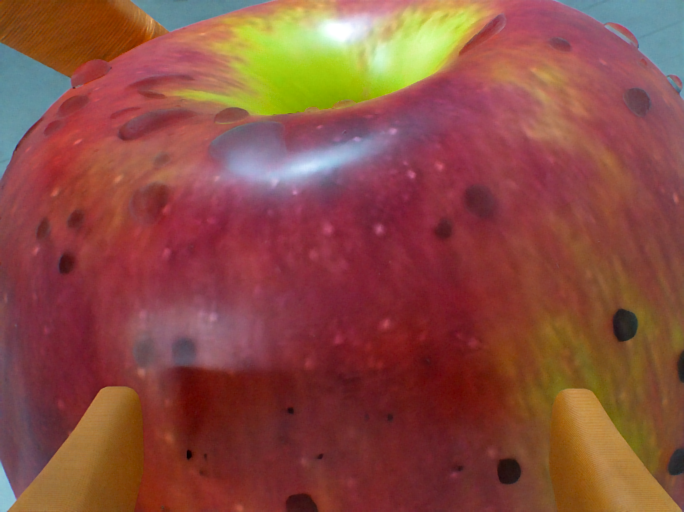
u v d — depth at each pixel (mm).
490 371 155
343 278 152
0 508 386
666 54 614
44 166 170
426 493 157
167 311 155
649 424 167
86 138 170
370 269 152
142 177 161
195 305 154
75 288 160
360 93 189
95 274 159
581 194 160
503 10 182
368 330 152
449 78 165
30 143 179
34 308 163
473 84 164
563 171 160
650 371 165
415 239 153
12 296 166
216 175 158
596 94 167
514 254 155
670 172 169
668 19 627
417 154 156
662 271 166
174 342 155
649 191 166
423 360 153
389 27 191
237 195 156
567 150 161
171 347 155
